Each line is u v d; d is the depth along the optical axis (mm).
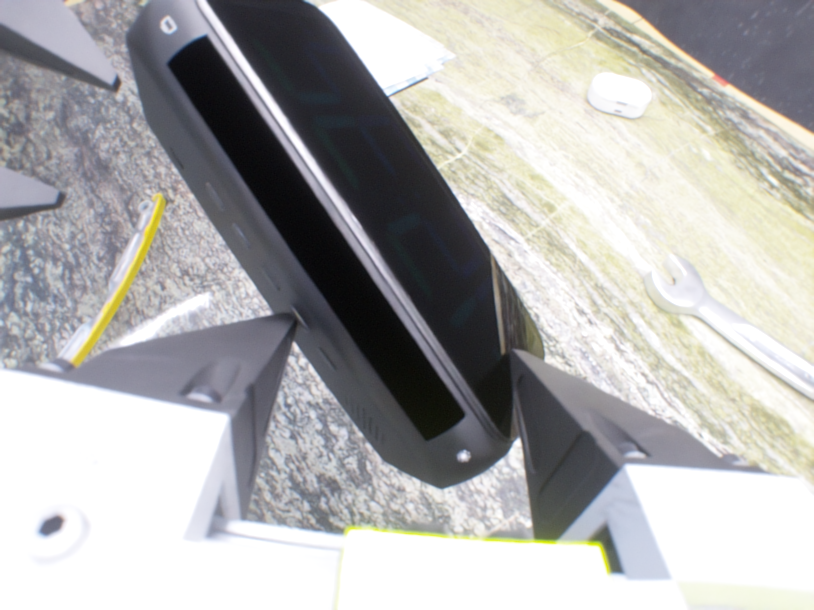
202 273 328
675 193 364
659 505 62
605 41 461
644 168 376
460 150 379
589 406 96
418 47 431
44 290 323
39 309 315
